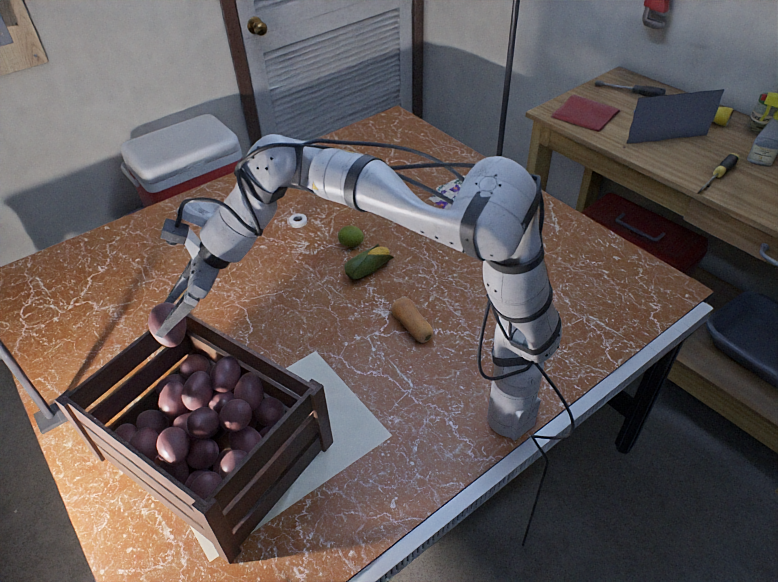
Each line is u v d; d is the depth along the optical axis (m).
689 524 1.888
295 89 2.671
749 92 1.898
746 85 1.895
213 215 0.900
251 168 0.836
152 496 1.196
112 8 2.029
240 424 1.151
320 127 2.882
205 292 0.908
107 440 1.112
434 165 0.838
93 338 1.501
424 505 1.165
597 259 1.648
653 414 2.175
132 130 2.295
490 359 1.414
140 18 2.101
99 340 1.495
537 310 0.913
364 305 1.552
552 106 2.007
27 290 1.632
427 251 1.694
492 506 1.950
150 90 2.257
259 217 0.876
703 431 2.119
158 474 1.022
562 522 1.905
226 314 1.545
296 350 1.452
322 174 0.797
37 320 1.551
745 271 2.193
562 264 1.638
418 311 1.474
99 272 1.675
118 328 1.522
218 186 1.953
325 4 2.531
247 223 0.877
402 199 0.739
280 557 1.104
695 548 1.835
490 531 1.892
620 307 1.518
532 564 1.817
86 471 1.240
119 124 2.251
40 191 2.199
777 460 2.032
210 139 2.185
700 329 2.105
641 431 2.127
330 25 2.600
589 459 2.057
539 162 2.117
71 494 1.205
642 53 2.114
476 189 0.697
